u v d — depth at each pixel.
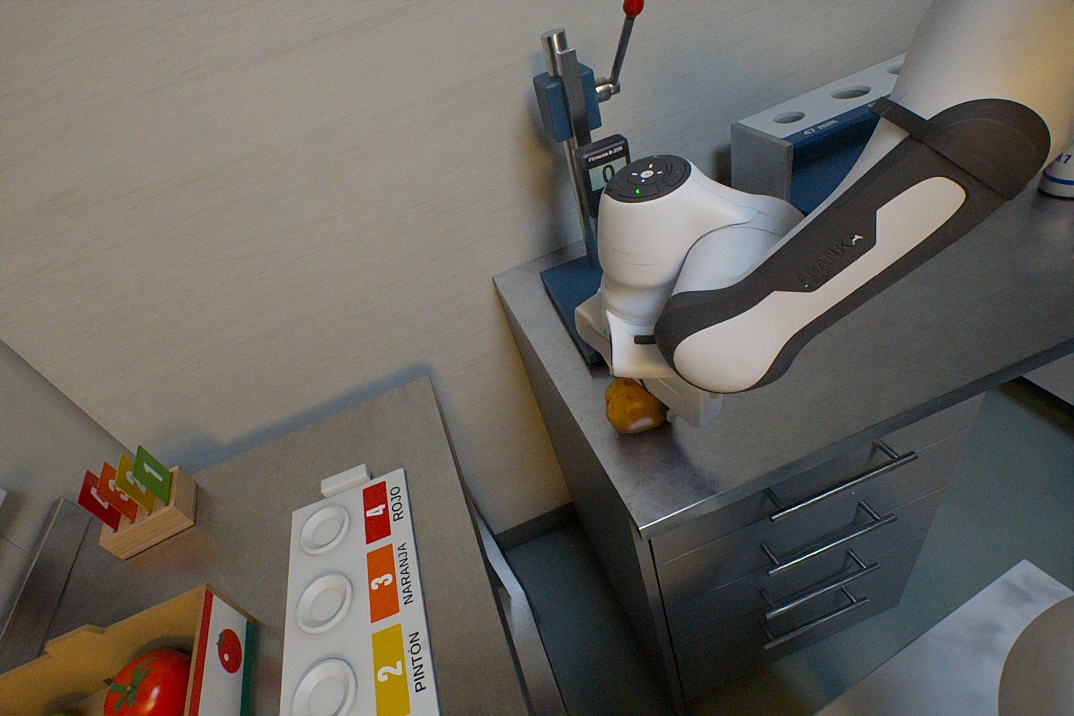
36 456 0.871
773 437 0.644
